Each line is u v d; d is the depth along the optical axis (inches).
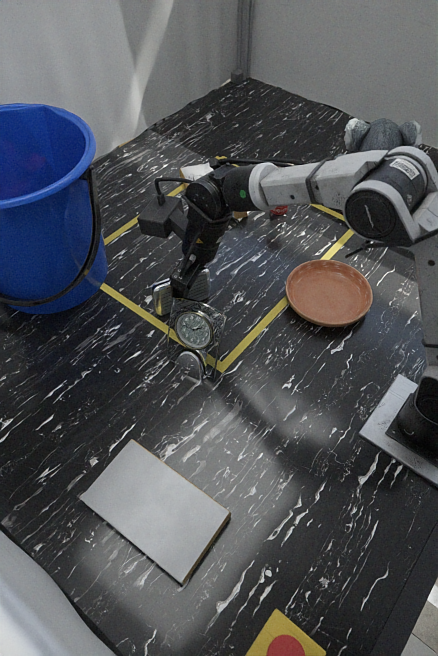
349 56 47.50
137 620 22.91
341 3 44.76
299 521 25.76
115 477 25.86
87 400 30.04
